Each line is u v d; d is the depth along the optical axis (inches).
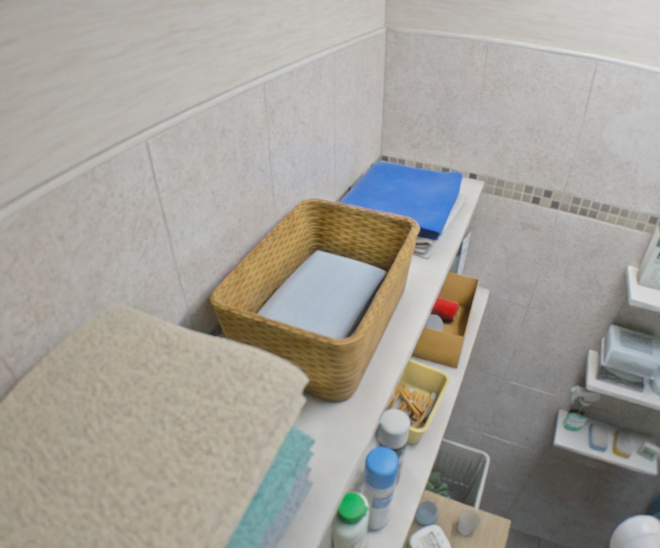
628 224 42.40
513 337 56.61
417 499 34.08
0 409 14.42
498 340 57.94
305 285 29.01
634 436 55.33
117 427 13.82
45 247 16.44
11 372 16.16
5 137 14.08
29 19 13.47
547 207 45.51
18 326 16.07
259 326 23.36
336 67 35.06
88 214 17.98
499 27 38.29
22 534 10.82
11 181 14.77
